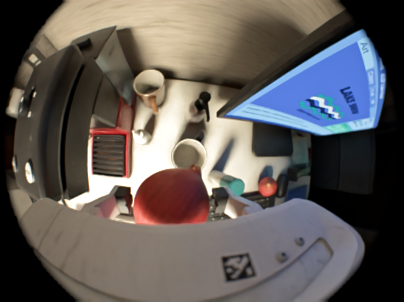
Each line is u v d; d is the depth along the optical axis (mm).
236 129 403
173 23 163
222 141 388
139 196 82
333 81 73
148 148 333
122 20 120
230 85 436
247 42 212
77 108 92
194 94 376
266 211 59
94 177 280
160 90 263
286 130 450
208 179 369
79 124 101
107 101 166
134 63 279
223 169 383
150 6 107
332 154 413
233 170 391
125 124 264
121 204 72
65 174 74
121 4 78
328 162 437
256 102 186
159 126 344
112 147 289
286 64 85
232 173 390
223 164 384
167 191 81
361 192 183
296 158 464
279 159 447
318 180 493
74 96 81
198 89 381
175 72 355
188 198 82
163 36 198
